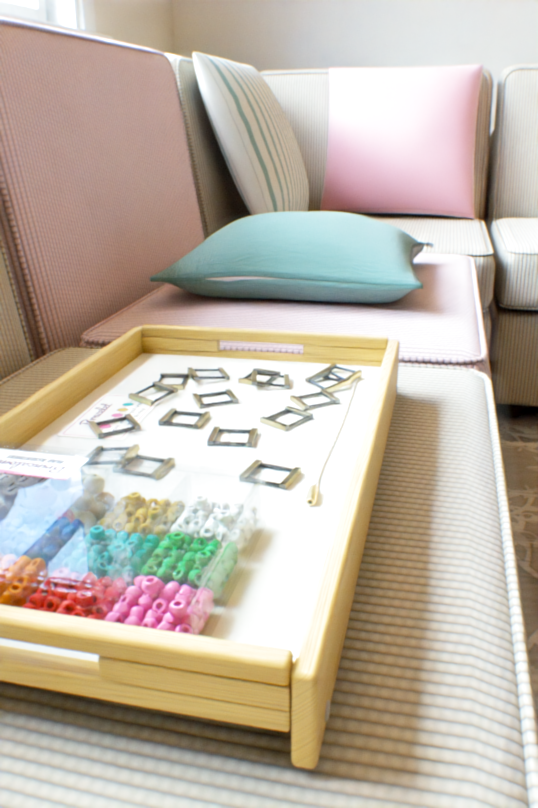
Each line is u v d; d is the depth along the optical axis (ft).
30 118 3.289
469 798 1.010
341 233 3.737
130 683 1.058
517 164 6.963
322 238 3.692
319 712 1.025
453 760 1.072
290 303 3.752
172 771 1.065
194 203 5.295
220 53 8.671
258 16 8.418
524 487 4.838
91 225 3.790
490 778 1.050
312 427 1.992
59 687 1.098
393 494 1.835
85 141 3.772
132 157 4.339
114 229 4.026
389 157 6.648
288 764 1.075
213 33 8.603
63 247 3.508
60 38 3.635
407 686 1.218
